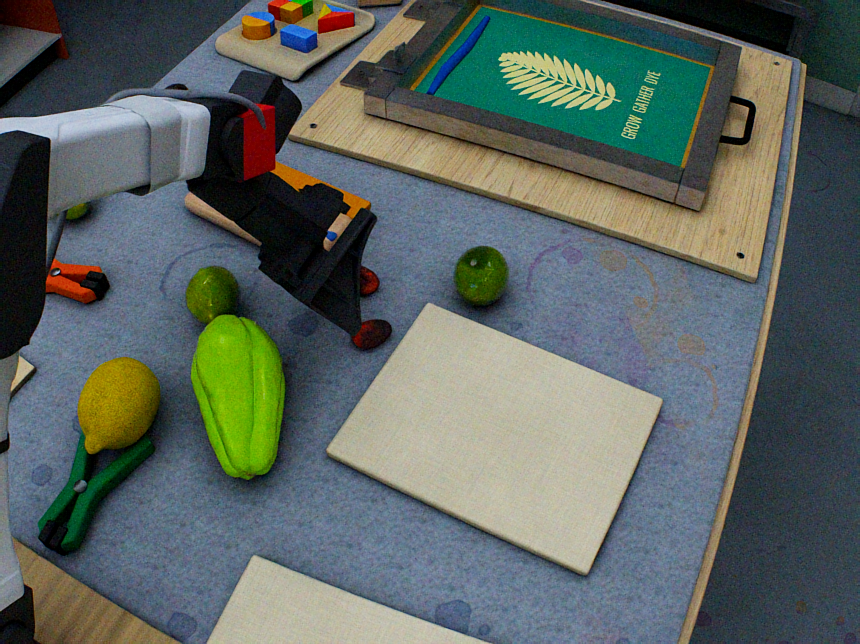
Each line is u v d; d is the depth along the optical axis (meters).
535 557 0.668
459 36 1.134
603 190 0.934
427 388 0.763
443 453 0.719
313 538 0.680
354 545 0.676
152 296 0.851
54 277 0.843
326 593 0.636
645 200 0.924
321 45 1.124
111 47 2.750
